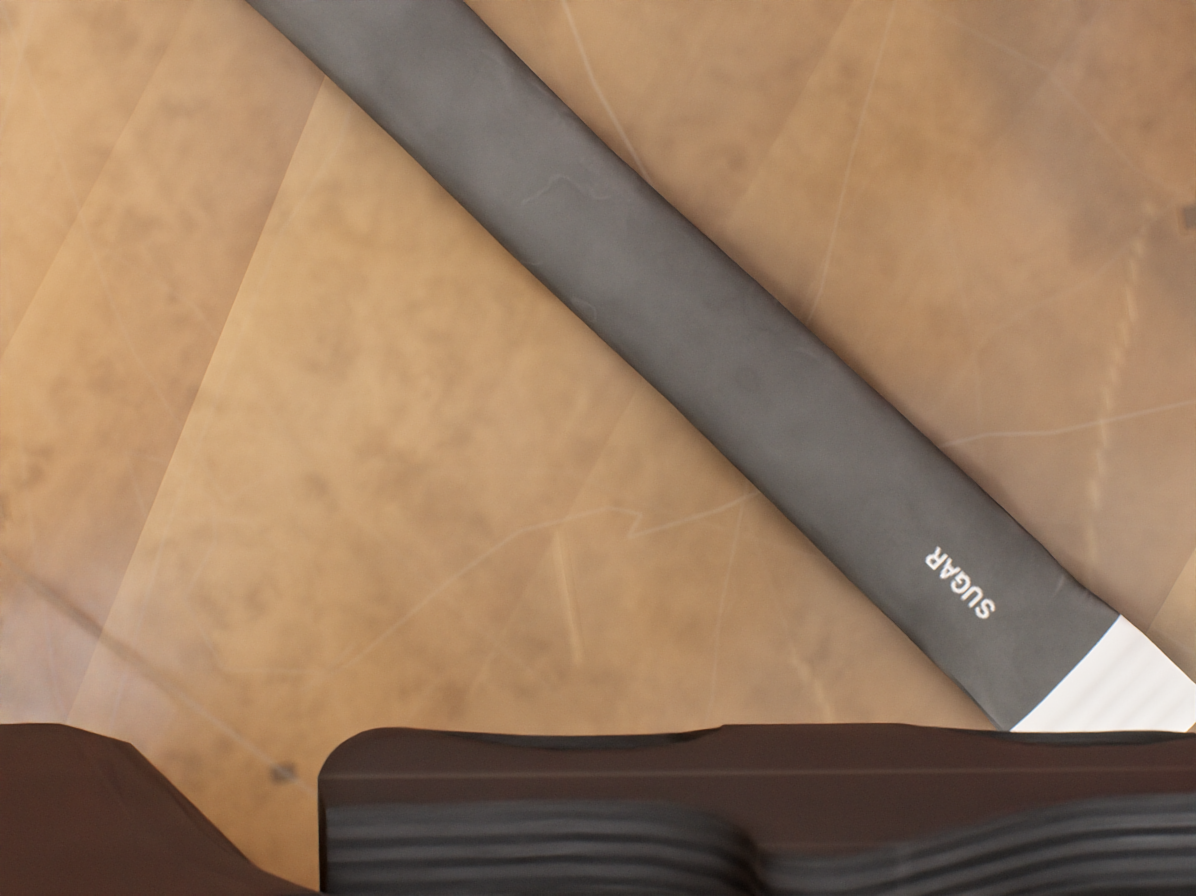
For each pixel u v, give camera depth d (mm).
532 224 218
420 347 225
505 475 226
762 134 224
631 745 67
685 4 223
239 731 228
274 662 228
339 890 57
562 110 219
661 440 226
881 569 221
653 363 220
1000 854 56
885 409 221
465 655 228
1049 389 226
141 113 224
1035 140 224
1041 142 224
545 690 228
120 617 227
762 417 219
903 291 225
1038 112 224
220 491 226
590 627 228
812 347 220
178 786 229
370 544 227
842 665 228
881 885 53
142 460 226
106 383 226
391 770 60
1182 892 57
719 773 59
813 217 225
